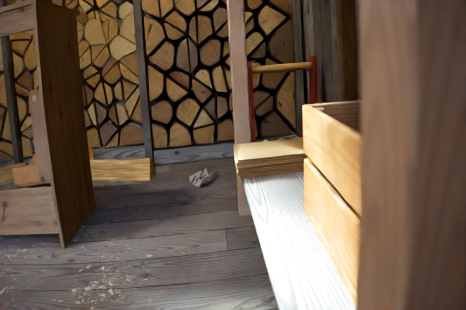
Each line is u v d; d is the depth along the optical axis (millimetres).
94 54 2032
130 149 2155
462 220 143
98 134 2127
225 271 936
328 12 1500
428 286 147
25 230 1093
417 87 131
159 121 2046
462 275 148
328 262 486
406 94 135
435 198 140
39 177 1708
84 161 1349
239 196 1244
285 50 1923
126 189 1640
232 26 1145
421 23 126
